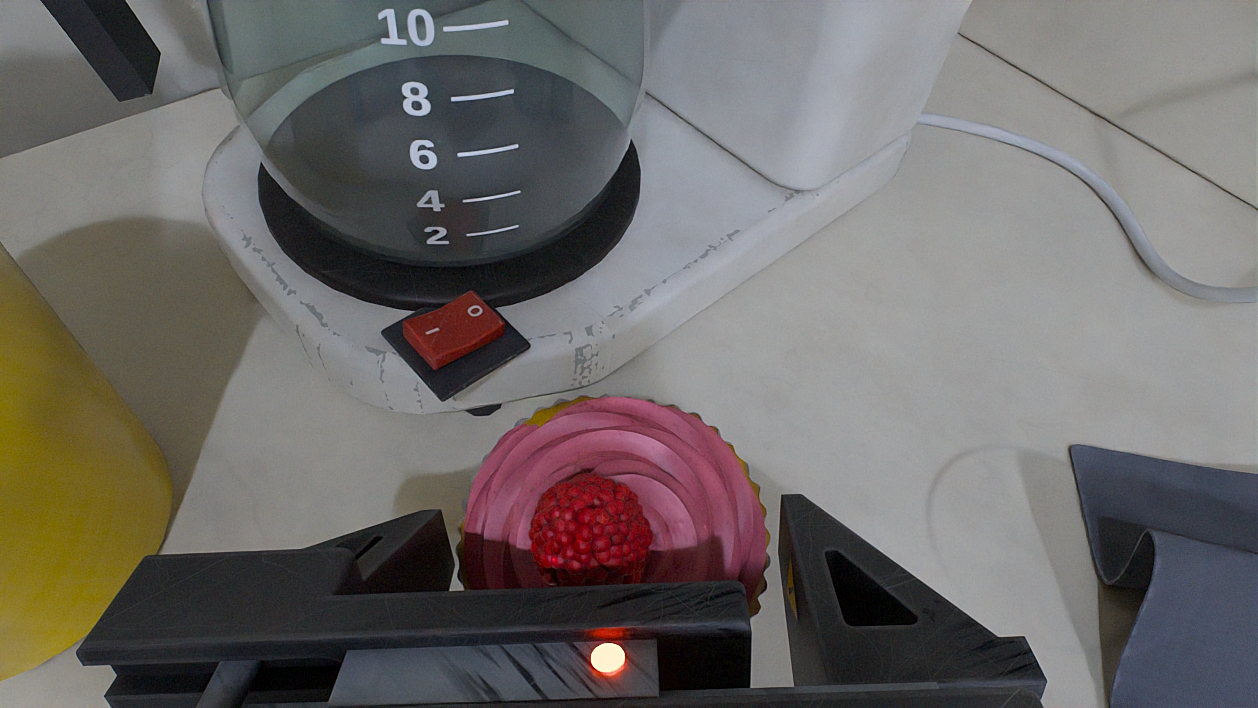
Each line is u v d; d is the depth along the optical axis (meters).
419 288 0.252
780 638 0.234
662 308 0.271
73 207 0.314
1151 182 0.383
